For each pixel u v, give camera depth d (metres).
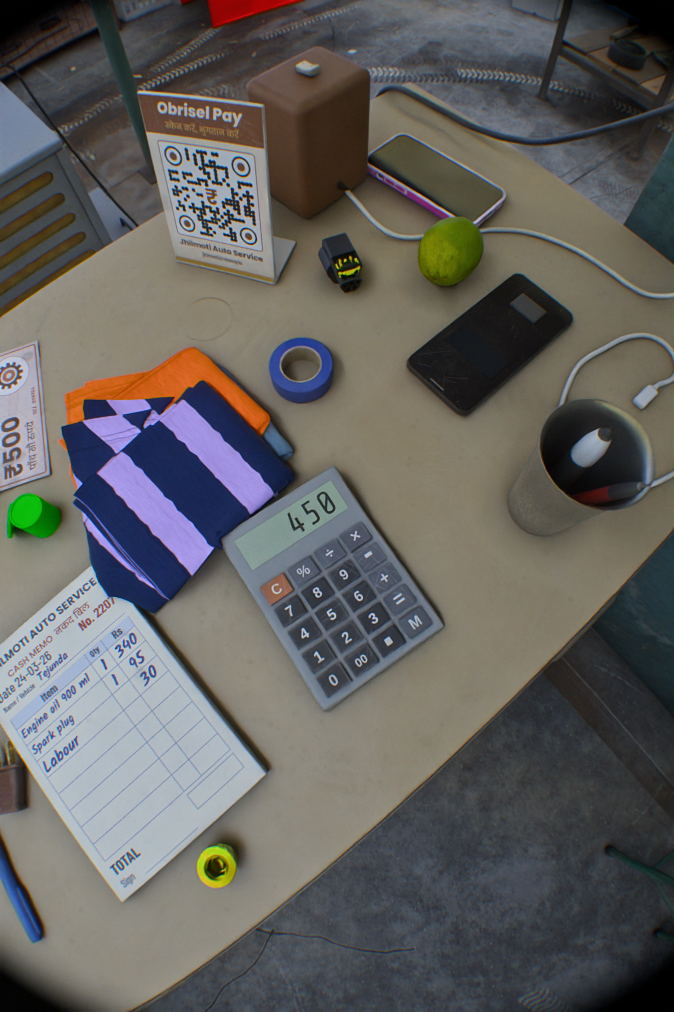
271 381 0.441
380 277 0.475
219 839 0.326
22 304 0.481
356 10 2.207
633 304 0.460
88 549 0.395
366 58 2.038
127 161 1.840
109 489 0.384
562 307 0.448
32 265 0.905
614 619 1.111
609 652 1.207
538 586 0.376
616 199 1.709
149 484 0.384
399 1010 0.961
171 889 0.315
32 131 0.765
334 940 1.019
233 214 0.420
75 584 0.375
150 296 0.476
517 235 0.490
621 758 1.125
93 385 0.437
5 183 0.751
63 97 2.038
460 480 0.406
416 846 1.082
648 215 0.492
